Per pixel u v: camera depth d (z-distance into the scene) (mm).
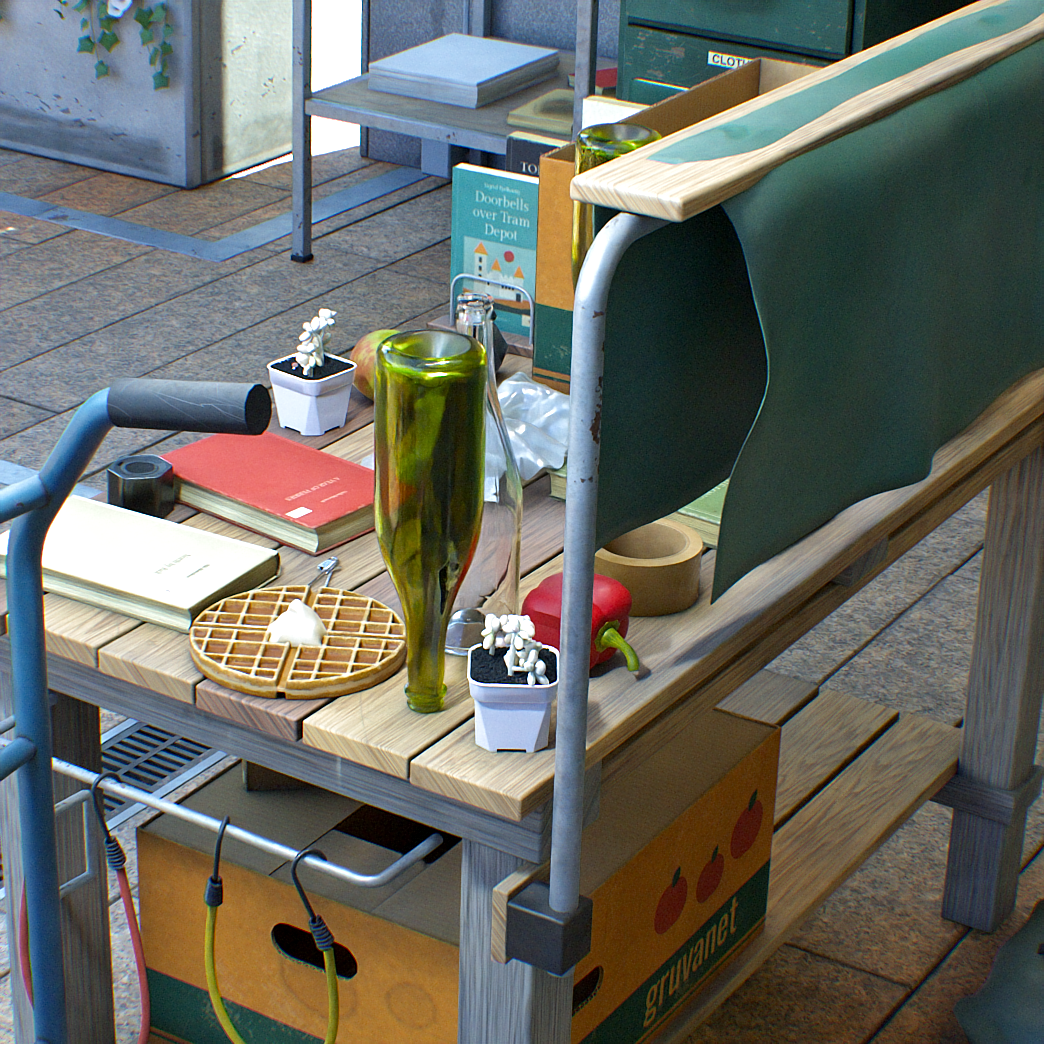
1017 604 2983
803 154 1945
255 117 5880
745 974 2696
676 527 2304
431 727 2063
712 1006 2642
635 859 2423
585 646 1919
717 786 2548
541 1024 2149
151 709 2230
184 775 3452
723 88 2941
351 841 2436
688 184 1836
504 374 2759
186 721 2212
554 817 1982
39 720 1844
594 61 4831
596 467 1864
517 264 2802
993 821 3097
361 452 2559
